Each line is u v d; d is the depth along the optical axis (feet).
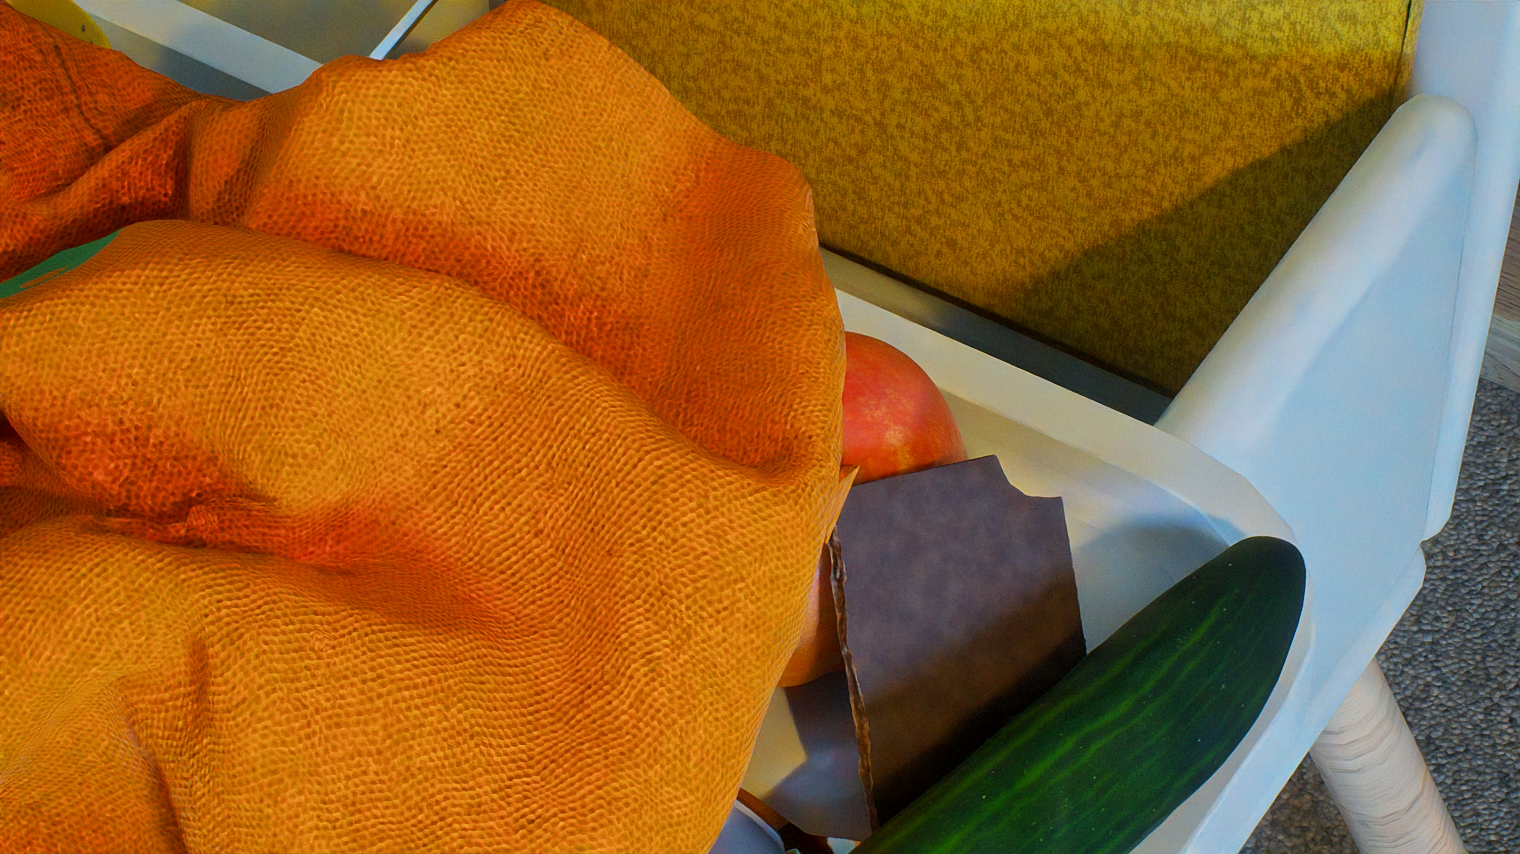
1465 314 4.190
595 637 3.101
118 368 3.191
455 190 3.310
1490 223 4.123
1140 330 4.353
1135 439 3.530
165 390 3.192
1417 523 4.277
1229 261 4.243
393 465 3.207
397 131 3.309
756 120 4.484
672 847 3.056
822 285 3.327
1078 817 3.143
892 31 4.326
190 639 3.043
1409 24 3.989
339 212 3.303
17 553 3.066
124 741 3.134
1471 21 4.003
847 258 4.530
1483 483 6.882
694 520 3.110
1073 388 4.514
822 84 4.409
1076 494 3.558
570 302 3.324
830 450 3.195
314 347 3.175
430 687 3.039
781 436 3.210
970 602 3.267
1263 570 3.282
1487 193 4.100
